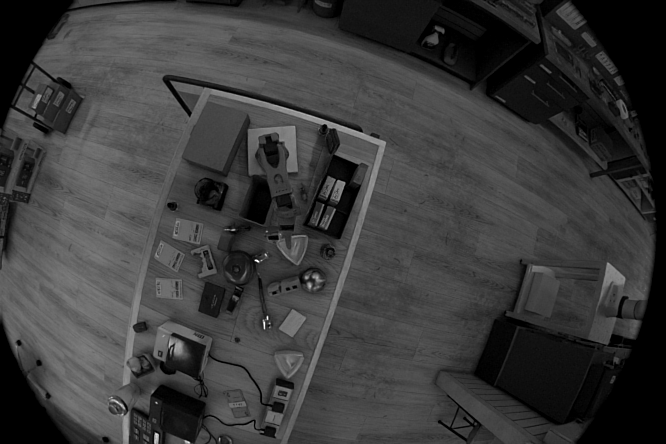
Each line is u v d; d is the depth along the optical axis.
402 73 1.956
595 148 1.840
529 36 1.140
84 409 1.532
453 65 1.903
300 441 1.735
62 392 1.509
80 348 1.585
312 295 0.993
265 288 0.978
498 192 1.987
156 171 1.740
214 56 1.819
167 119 1.763
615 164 1.896
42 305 1.553
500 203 1.984
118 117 1.721
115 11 1.737
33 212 1.585
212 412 0.926
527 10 1.098
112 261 1.672
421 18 1.457
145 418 0.859
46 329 1.542
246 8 1.864
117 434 1.558
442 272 1.902
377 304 1.844
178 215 0.959
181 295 0.942
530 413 1.135
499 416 1.111
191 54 1.802
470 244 1.936
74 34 1.675
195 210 0.966
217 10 1.840
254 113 1.005
